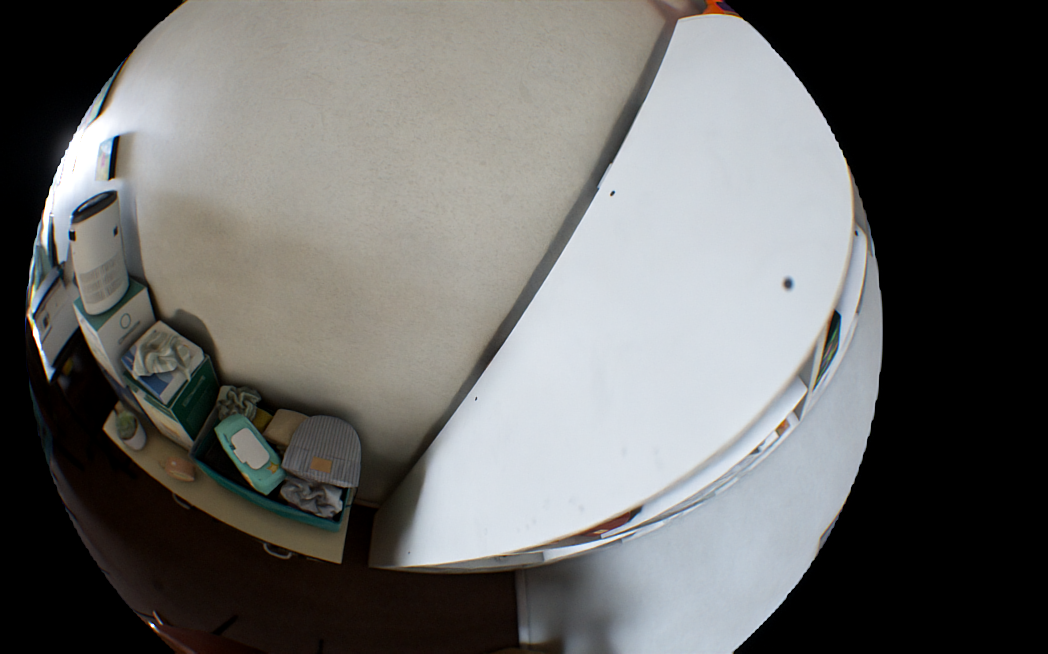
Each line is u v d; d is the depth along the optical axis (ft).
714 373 0.348
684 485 0.691
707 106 0.327
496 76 0.747
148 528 1.177
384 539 2.451
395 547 1.937
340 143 0.914
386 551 2.187
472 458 1.258
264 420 1.814
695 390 0.382
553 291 1.069
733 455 0.535
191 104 0.556
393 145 0.942
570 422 0.728
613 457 0.527
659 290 0.545
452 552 1.026
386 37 0.607
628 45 0.523
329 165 0.972
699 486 0.621
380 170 1.007
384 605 2.419
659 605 1.103
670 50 0.378
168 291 1.288
